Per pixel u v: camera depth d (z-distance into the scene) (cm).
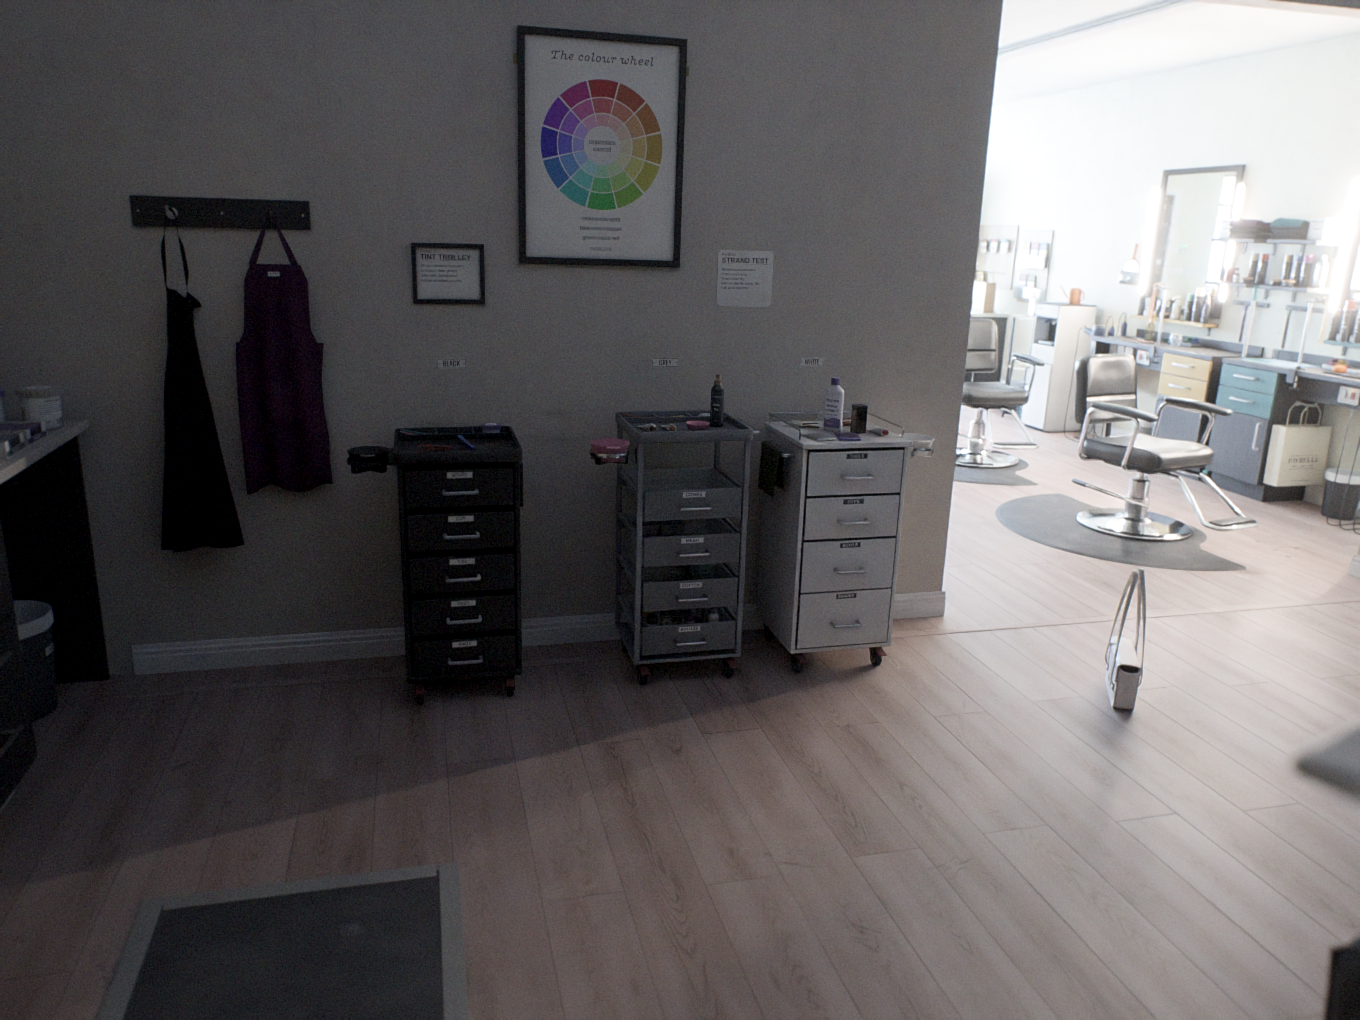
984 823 272.5
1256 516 589.8
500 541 319.3
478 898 236.2
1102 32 578.6
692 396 370.1
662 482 365.5
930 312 384.8
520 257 339.8
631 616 351.8
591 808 274.1
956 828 269.8
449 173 329.4
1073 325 806.6
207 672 348.9
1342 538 550.1
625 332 357.7
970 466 690.5
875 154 363.1
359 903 233.0
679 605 341.9
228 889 236.5
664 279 356.1
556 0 323.6
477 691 340.6
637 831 264.2
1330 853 263.5
